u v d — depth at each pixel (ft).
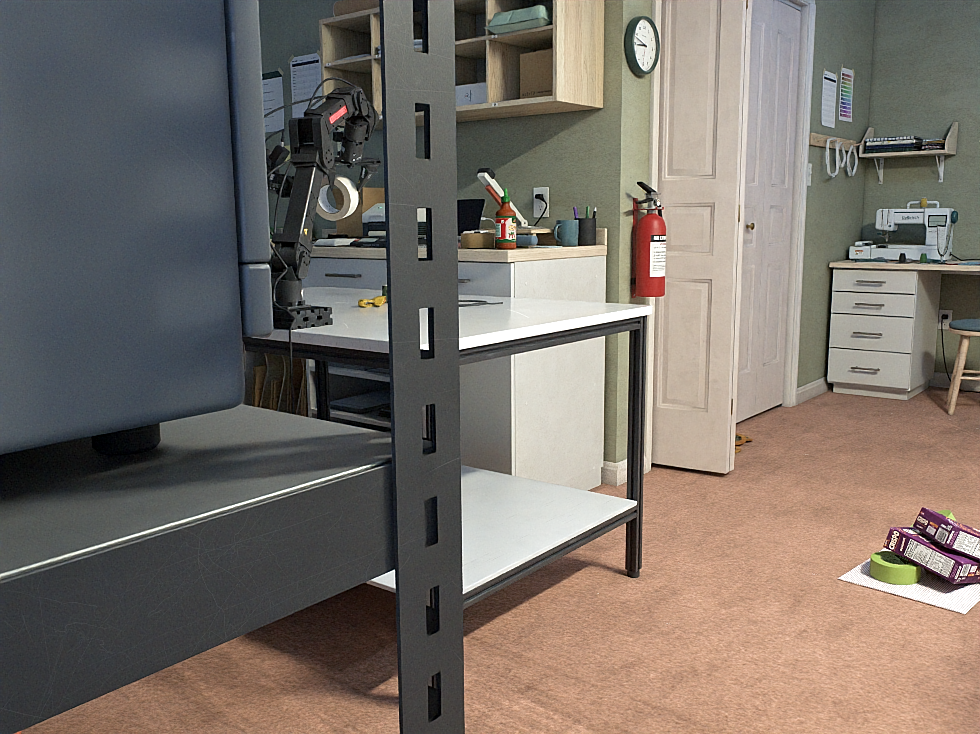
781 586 8.208
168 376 1.096
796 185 15.279
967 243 16.985
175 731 5.972
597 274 10.830
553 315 7.327
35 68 0.940
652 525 9.865
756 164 14.071
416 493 1.163
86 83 0.983
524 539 7.323
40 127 0.950
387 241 1.083
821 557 8.894
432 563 1.201
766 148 14.265
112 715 6.174
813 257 16.116
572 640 7.201
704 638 7.213
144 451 1.186
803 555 8.951
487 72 10.560
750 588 8.171
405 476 1.143
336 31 12.356
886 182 17.726
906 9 17.086
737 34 10.702
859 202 17.827
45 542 0.855
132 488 1.026
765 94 14.029
